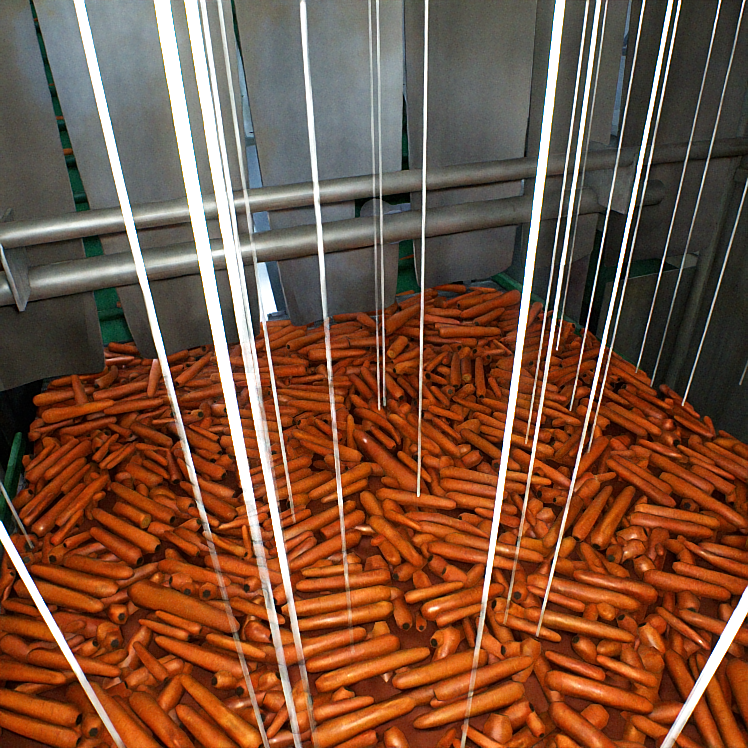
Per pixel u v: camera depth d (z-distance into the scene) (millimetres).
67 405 1456
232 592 968
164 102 1138
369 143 1313
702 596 926
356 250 1453
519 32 1295
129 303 1268
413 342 1713
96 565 993
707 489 1119
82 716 791
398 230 1193
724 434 1268
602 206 1346
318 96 1237
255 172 2423
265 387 1510
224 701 812
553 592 928
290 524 1081
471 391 1439
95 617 940
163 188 1224
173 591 949
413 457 1242
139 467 1215
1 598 1000
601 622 882
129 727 758
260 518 1092
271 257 1131
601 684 796
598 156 1169
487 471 1194
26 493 1155
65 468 1219
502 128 1402
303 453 1283
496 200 1267
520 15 1278
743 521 1042
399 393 1422
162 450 1270
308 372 1579
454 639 868
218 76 1131
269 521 1082
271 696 795
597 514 1070
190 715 774
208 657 848
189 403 1472
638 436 1289
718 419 1939
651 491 1116
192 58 1109
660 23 1412
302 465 1222
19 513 1125
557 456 1213
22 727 763
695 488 1113
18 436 1391
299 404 1401
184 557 1058
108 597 957
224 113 1167
